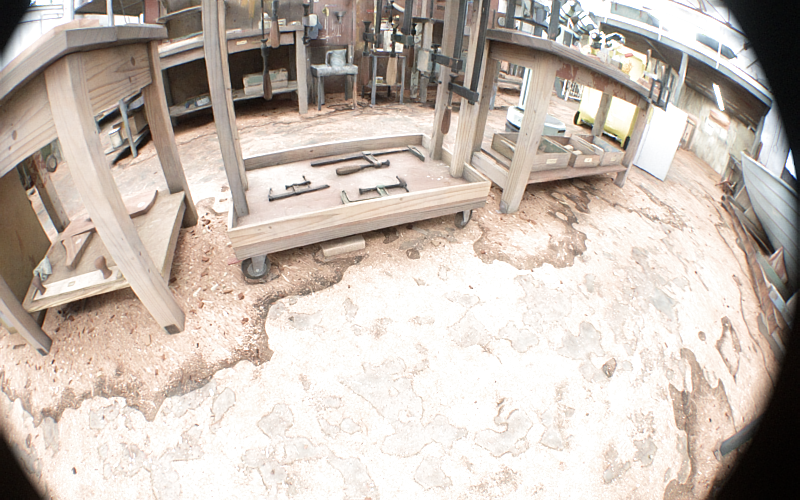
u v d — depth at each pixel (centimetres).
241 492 43.1
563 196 147.1
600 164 145.1
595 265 103.5
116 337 66.1
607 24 377.9
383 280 95.3
